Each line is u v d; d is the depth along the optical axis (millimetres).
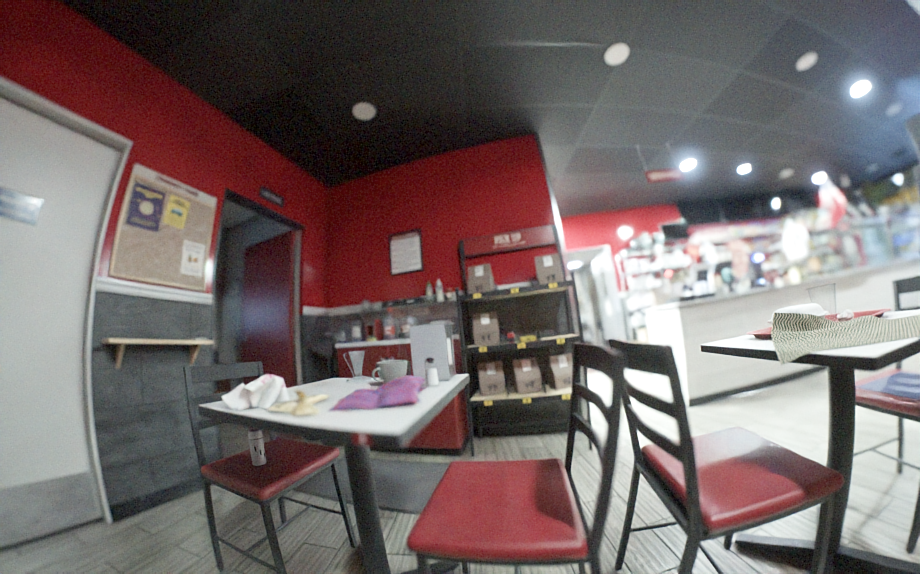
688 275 3481
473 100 1941
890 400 281
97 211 847
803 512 449
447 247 2445
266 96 1557
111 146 883
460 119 2151
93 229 831
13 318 443
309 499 1205
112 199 881
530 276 2216
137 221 1023
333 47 1324
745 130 1991
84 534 449
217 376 877
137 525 653
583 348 685
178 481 1007
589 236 4322
